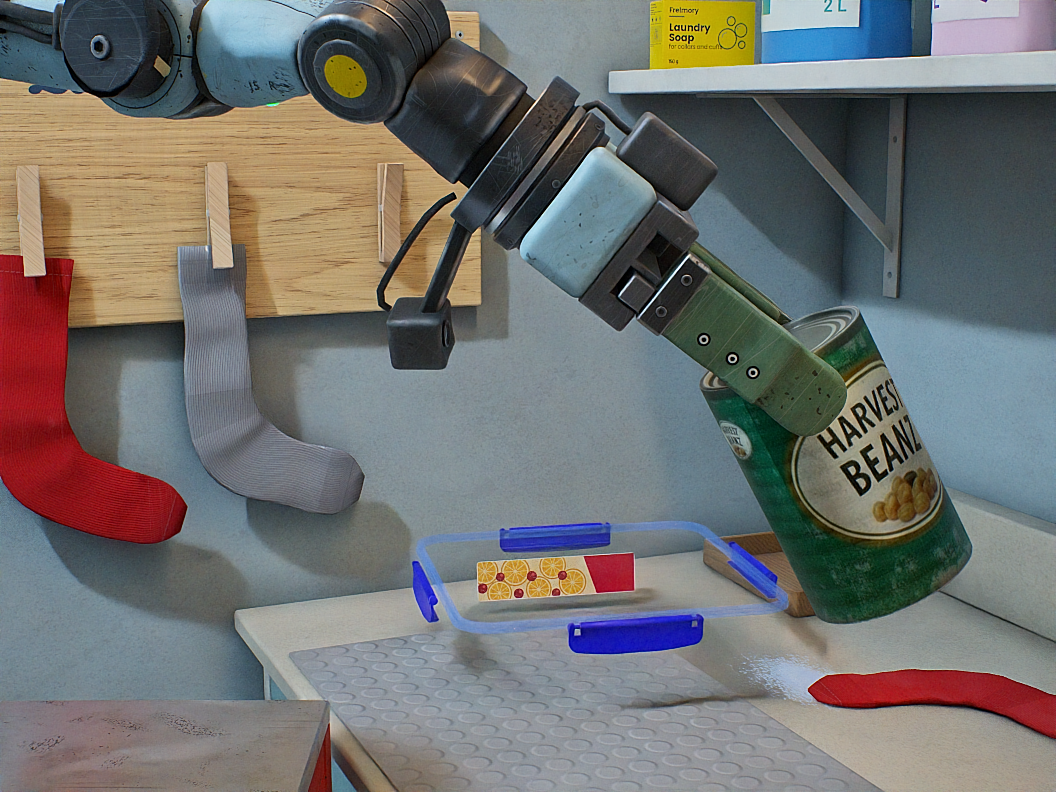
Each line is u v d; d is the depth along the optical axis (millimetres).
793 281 1561
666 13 1361
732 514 1578
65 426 1268
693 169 601
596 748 1074
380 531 1428
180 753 983
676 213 574
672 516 1550
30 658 1320
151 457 1333
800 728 1113
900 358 1504
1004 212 1352
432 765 1046
